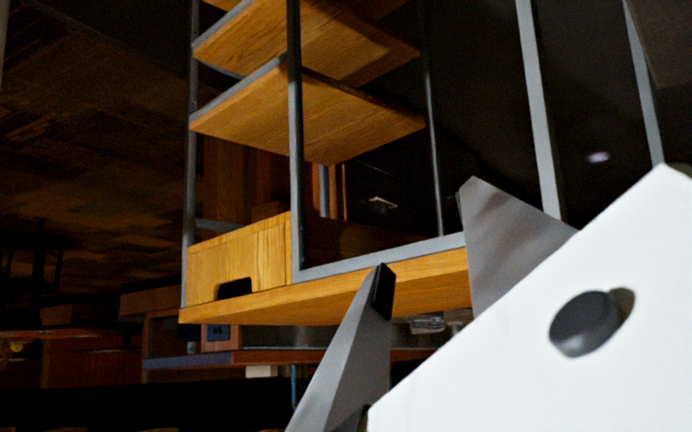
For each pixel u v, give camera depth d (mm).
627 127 2976
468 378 55
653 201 53
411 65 2248
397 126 1616
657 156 1152
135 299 6759
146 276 6507
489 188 153
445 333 3803
